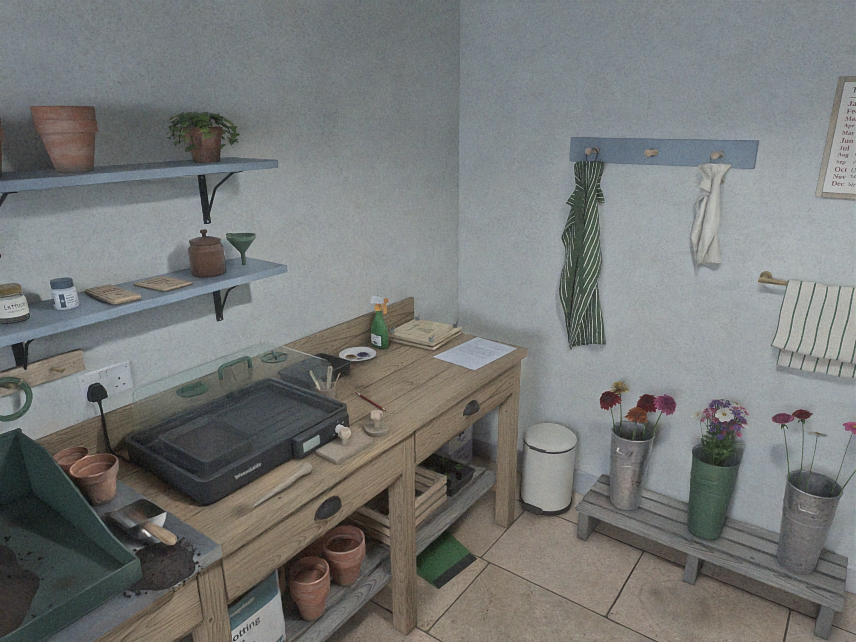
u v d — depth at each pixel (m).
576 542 2.683
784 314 2.186
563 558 2.586
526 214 2.796
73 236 1.571
